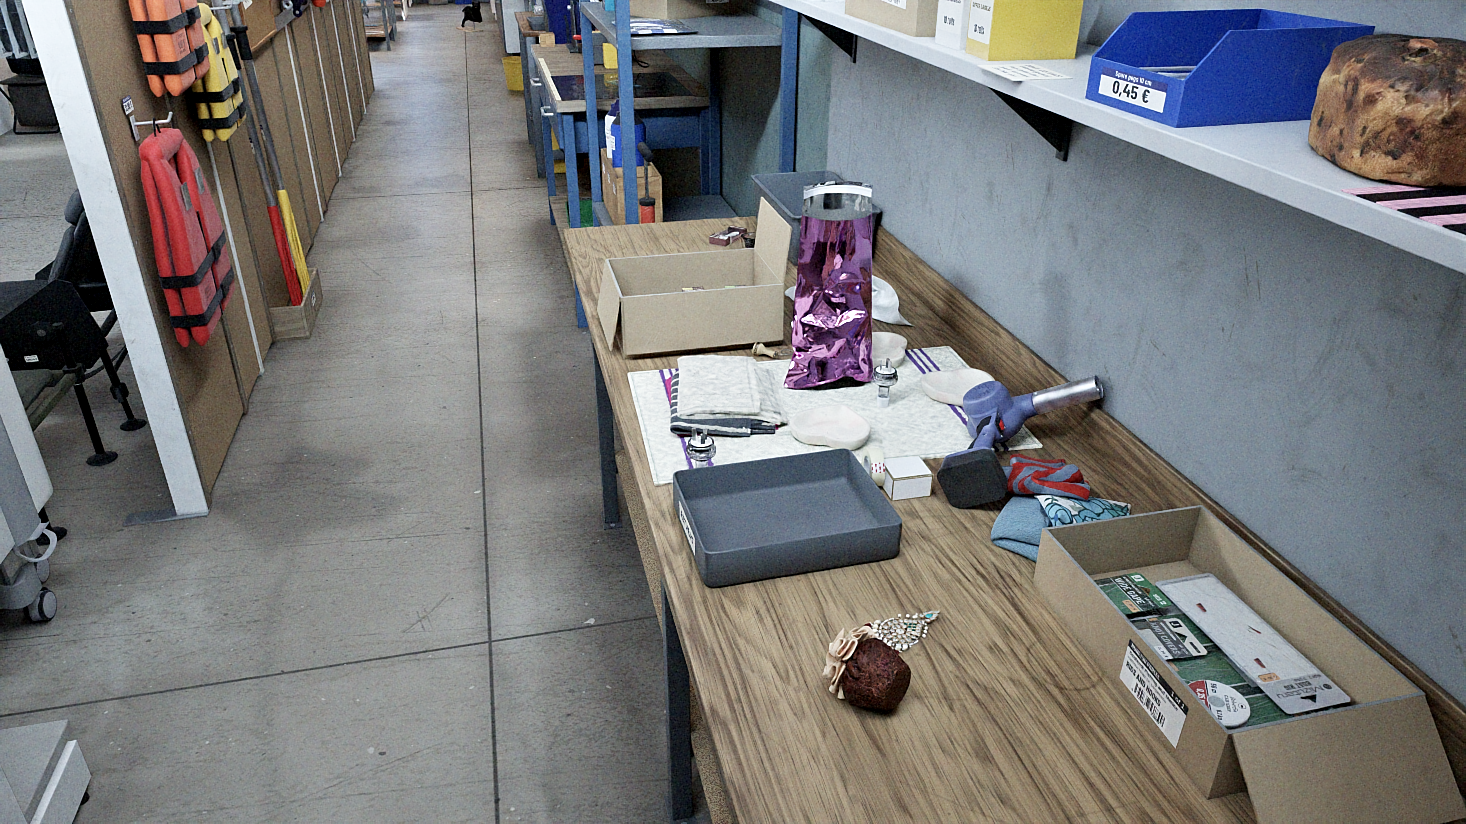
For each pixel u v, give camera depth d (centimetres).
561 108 368.6
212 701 223.7
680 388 163.3
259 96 386.5
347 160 652.1
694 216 362.6
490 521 287.1
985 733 103.3
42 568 259.1
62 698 224.3
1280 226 112.0
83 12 239.1
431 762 208.7
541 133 605.1
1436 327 94.5
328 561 269.8
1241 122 96.0
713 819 170.0
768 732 103.2
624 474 268.1
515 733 215.9
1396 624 102.5
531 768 207.5
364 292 444.9
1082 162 148.1
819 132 267.7
